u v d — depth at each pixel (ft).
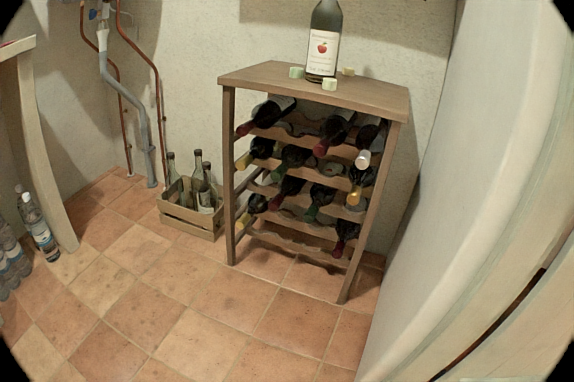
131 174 4.765
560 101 0.625
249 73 2.343
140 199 4.261
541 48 0.606
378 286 3.308
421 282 1.592
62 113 3.478
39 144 2.299
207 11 2.949
